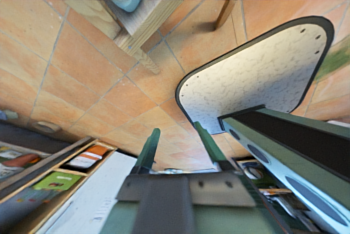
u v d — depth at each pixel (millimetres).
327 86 424
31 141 837
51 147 912
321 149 122
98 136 884
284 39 163
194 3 266
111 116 655
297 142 143
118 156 976
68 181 623
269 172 1104
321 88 432
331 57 342
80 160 751
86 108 607
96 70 420
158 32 315
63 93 525
